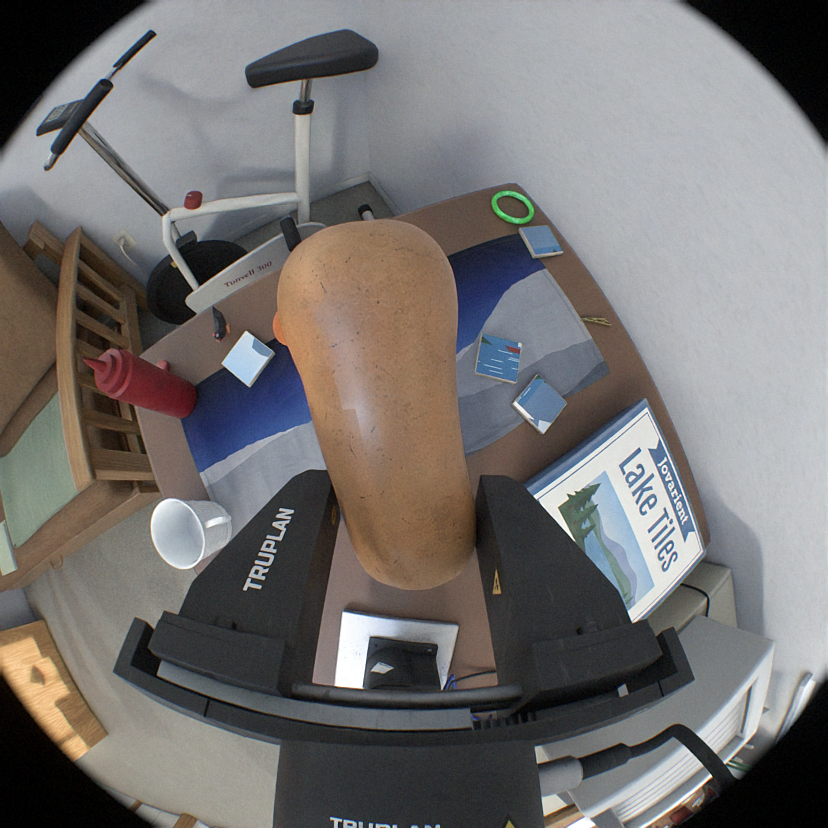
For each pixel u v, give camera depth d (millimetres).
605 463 400
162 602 986
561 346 474
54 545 654
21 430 652
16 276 373
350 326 87
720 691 206
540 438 451
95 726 649
